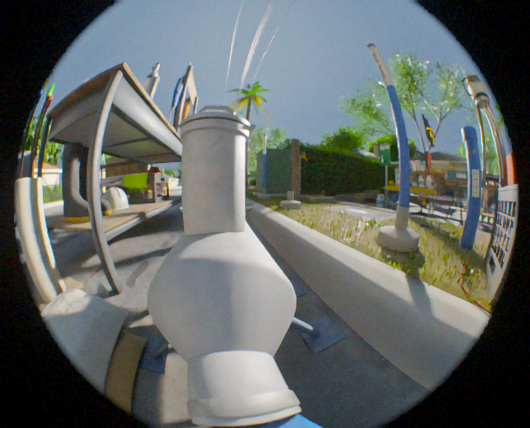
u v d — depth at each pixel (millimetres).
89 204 226
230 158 204
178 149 1222
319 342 233
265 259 170
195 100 1616
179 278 113
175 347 79
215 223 203
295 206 1373
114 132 461
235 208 221
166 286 108
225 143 196
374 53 318
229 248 157
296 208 1379
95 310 81
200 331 85
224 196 205
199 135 182
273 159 2513
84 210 287
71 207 237
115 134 488
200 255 134
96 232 243
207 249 146
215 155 191
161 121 726
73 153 221
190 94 1334
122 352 72
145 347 145
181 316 91
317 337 251
